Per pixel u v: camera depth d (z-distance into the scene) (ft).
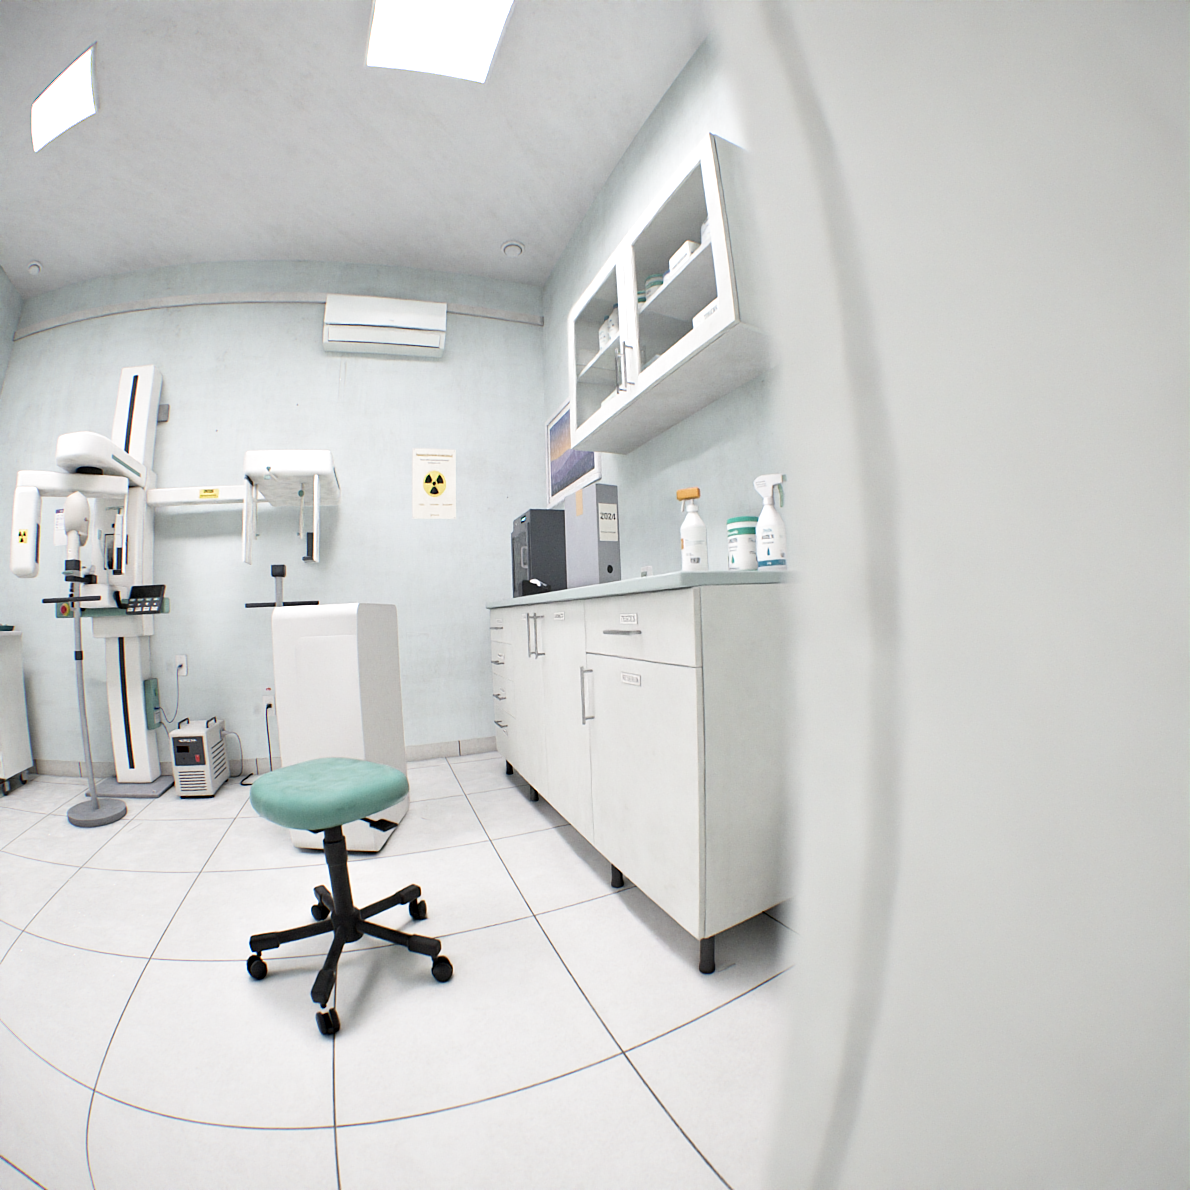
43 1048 0.992
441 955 3.697
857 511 0.215
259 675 8.856
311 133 6.063
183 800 6.843
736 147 4.280
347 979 3.448
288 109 5.409
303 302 9.246
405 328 9.854
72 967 2.218
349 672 5.735
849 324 0.210
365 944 3.972
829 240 0.212
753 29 0.229
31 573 4.687
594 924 4.456
